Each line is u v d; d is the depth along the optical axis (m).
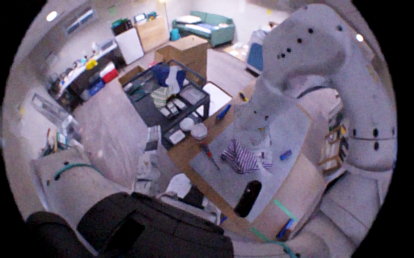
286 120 0.830
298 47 0.086
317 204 0.084
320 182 1.178
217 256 0.053
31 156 0.406
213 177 0.669
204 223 0.104
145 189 0.425
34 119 0.627
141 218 0.078
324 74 0.071
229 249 0.061
